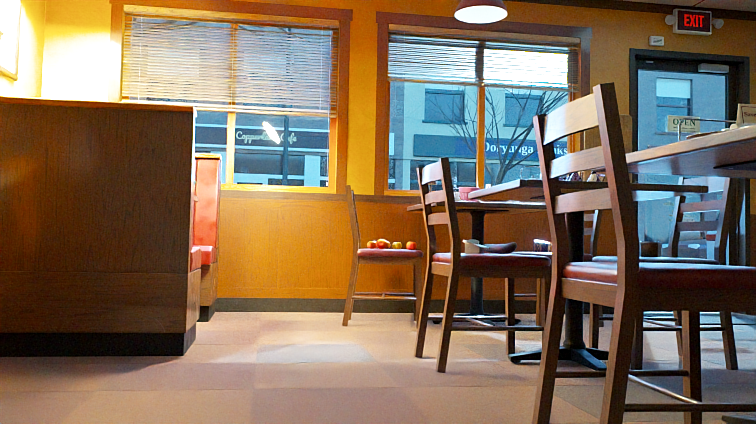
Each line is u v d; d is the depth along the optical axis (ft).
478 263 8.778
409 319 14.759
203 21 15.715
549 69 16.983
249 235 15.631
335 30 16.238
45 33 15.127
